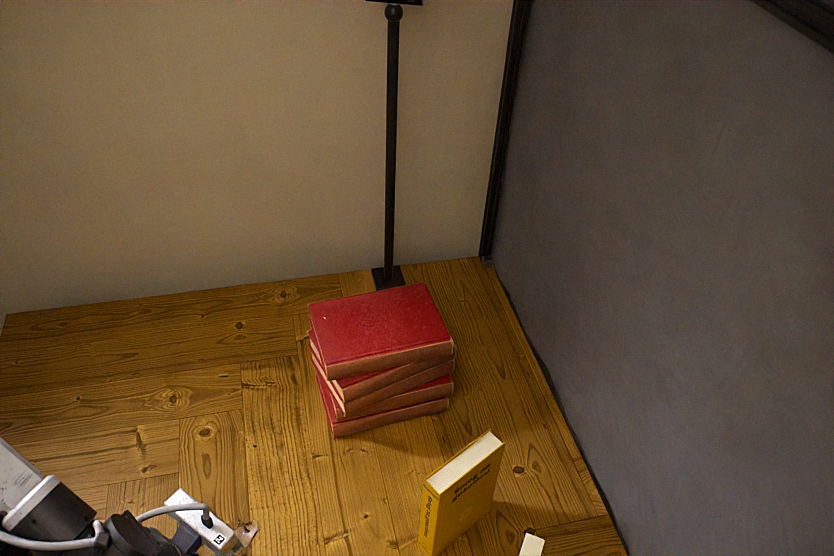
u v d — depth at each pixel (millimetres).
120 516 657
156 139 1146
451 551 955
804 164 562
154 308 1276
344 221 1356
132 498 990
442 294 1341
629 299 880
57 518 606
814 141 549
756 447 675
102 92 1071
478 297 1340
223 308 1285
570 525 992
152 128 1131
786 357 614
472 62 1183
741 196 649
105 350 1195
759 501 680
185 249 1314
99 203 1204
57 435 1062
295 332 1248
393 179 1189
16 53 1002
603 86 878
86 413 1095
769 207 611
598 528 991
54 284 1300
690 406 769
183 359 1188
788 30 565
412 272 1385
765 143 609
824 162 540
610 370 959
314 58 1113
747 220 644
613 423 971
